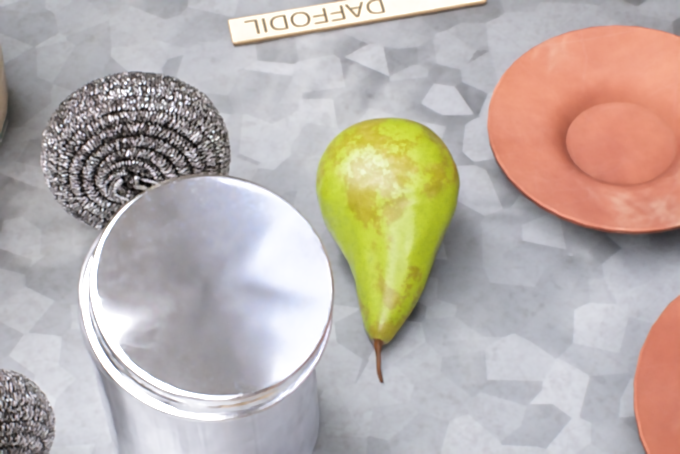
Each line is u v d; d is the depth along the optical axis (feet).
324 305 1.965
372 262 2.304
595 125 2.543
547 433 2.240
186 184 2.000
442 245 2.436
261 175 2.528
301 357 1.935
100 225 2.415
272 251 1.983
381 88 2.627
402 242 2.296
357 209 2.305
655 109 2.554
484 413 2.262
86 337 1.994
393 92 2.621
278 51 2.683
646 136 2.526
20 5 2.765
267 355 1.929
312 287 1.972
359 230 2.313
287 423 2.090
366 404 2.277
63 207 2.402
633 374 2.292
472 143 2.552
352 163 2.307
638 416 2.181
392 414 2.266
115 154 2.318
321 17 2.711
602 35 2.599
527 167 2.449
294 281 1.972
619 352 2.314
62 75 2.667
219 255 1.969
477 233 2.447
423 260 2.310
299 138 2.570
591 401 2.268
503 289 2.385
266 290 1.961
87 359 2.337
